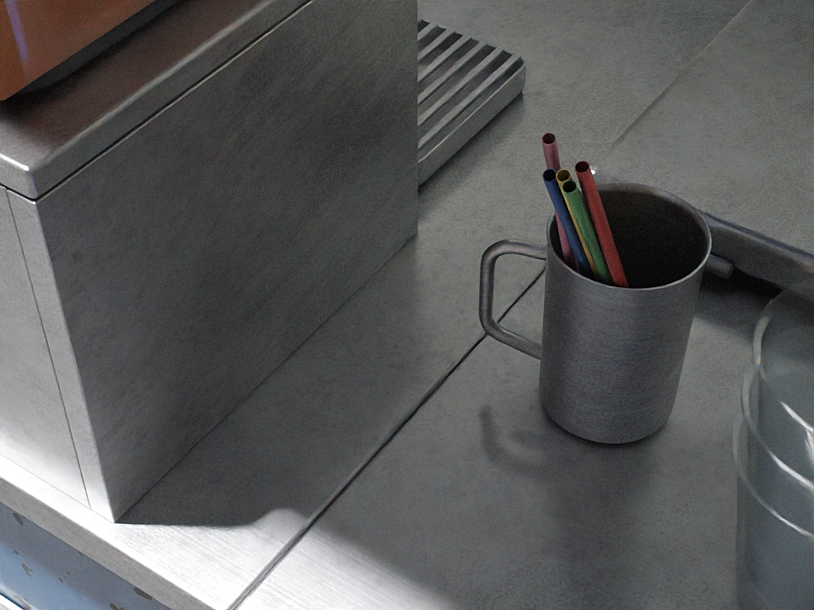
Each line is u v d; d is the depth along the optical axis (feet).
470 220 2.694
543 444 2.301
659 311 2.079
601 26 3.155
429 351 2.450
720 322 2.498
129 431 2.121
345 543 2.163
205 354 2.211
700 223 2.145
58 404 2.050
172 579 2.120
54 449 2.154
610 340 2.118
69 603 2.514
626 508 2.209
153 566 2.137
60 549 2.386
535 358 2.437
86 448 2.084
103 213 1.860
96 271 1.897
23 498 2.253
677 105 2.751
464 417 2.342
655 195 2.199
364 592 2.101
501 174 2.792
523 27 3.154
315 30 2.102
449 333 2.481
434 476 2.255
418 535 2.173
